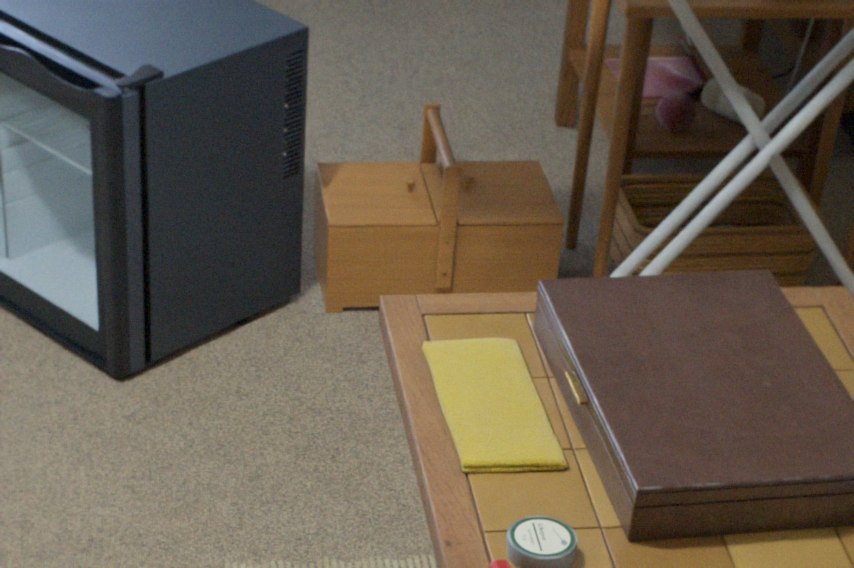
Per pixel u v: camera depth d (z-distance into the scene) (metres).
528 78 4.173
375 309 3.405
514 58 4.247
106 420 3.095
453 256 3.338
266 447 3.064
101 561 2.820
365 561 2.854
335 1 4.426
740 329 2.277
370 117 3.982
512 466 2.145
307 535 2.897
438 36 4.312
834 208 3.801
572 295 2.313
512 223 3.324
